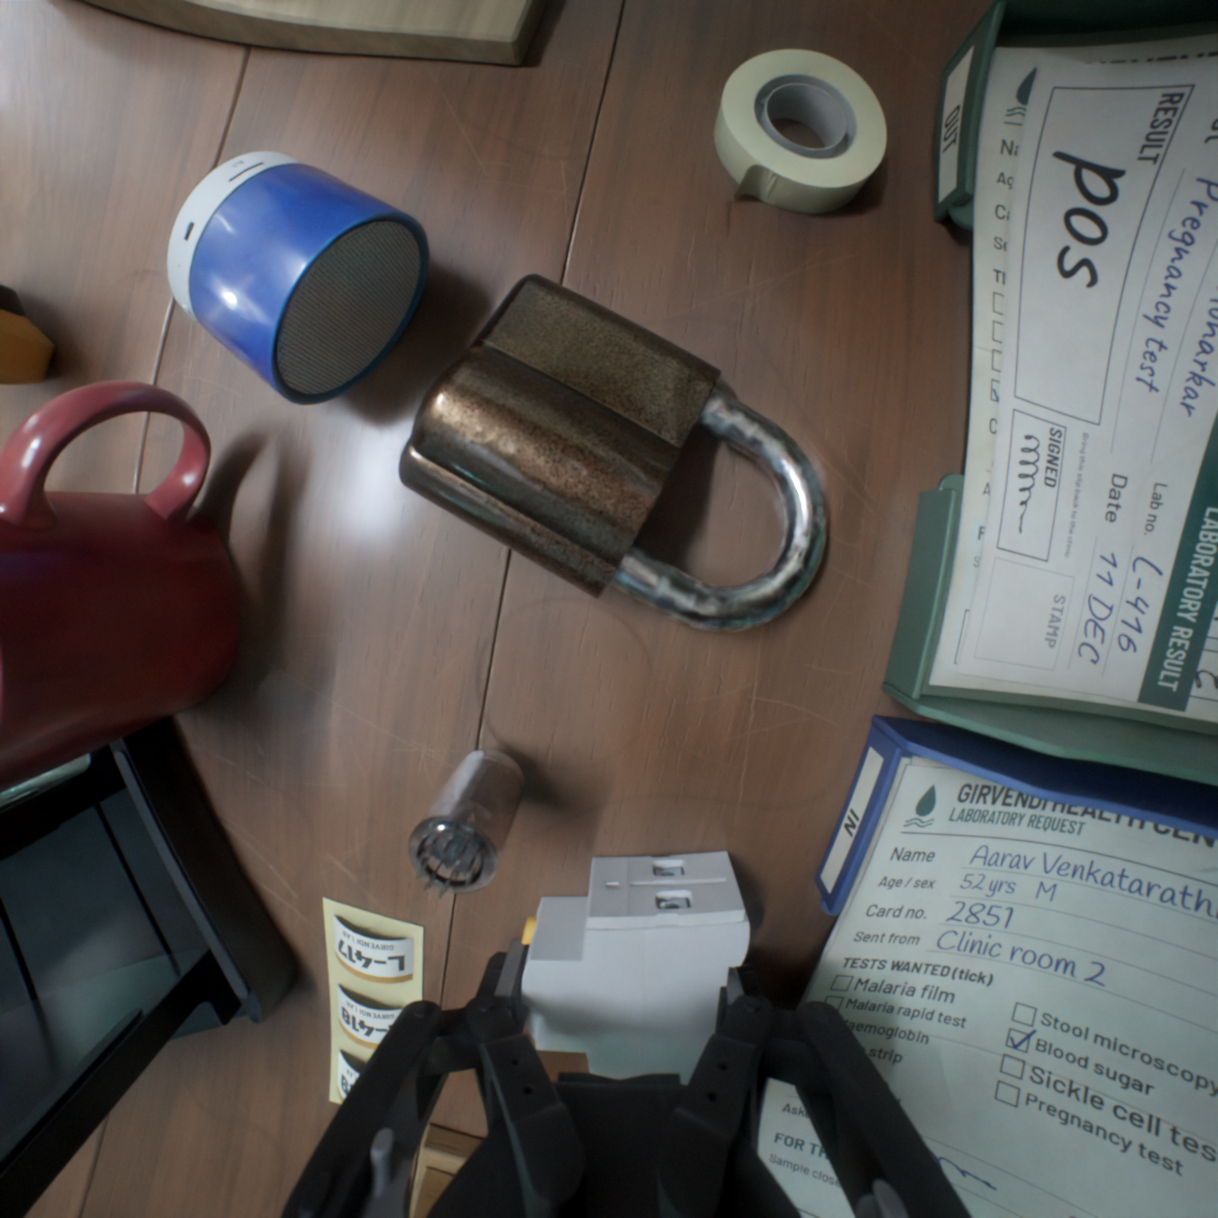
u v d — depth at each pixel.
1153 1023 0.151
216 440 0.186
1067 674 0.149
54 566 0.108
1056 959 0.152
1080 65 0.139
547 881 0.183
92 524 0.128
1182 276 0.140
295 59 0.177
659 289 0.171
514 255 0.174
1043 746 0.116
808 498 0.152
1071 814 0.149
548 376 0.150
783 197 0.158
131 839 0.184
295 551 0.185
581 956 0.149
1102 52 0.140
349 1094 0.103
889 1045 0.159
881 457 0.168
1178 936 0.149
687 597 0.146
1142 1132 0.153
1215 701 0.146
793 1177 0.164
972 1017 0.156
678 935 0.144
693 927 0.143
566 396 0.144
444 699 0.183
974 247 0.146
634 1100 0.103
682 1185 0.081
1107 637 0.147
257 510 0.185
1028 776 0.123
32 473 0.103
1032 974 0.153
